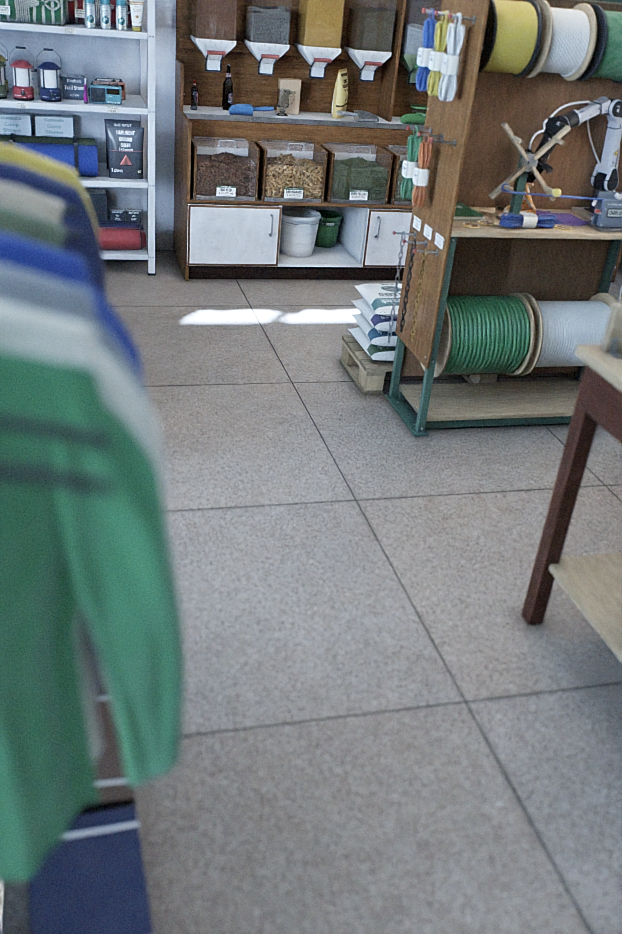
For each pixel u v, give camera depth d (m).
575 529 3.119
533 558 2.940
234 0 4.778
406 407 3.847
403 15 5.006
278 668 2.382
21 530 0.798
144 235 5.100
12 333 0.823
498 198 3.606
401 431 3.669
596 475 3.479
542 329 3.583
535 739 2.236
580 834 1.997
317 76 5.111
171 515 2.981
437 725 2.250
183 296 4.875
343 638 2.510
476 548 2.963
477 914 1.805
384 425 3.704
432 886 1.851
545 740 2.236
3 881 1.599
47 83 4.576
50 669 0.924
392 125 5.208
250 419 3.648
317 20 4.924
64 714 0.969
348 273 5.361
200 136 4.989
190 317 4.605
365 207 5.140
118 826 1.651
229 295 4.953
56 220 1.244
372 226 5.186
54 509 0.821
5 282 0.901
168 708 1.039
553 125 3.326
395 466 3.406
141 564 0.905
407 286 3.502
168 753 1.074
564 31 3.073
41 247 1.026
